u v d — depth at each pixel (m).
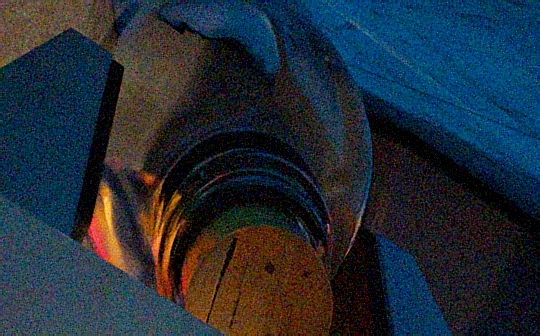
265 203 0.123
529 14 0.190
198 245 0.119
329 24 0.306
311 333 0.118
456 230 0.469
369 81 0.369
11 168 0.108
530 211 0.487
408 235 0.450
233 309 0.117
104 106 0.129
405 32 0.262
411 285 0.143
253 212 0.119
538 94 0.249
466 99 0.305
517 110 0.280
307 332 0.118
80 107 0.125
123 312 0.058
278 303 0.117
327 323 0.118
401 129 0.450
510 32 0.210
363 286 0.140
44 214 0.106
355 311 0.139
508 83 0.255
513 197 0.471
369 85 0.378
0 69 0.120
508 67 0.239
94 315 0.056
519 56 0.224
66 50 0.133
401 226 0.446
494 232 0.487
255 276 0.116
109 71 0.136
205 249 0.116
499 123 0.316
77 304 0.056
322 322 0.118
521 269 0.507
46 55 0.129
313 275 0.117
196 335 0.060
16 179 0.107
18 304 0.053
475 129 0.347
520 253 0.503
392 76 0.335
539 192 0.410
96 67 0.134
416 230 0.452
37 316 0.053
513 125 0.304
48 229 0.059
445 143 0.419
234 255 0.115
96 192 0.116
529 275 0.512
